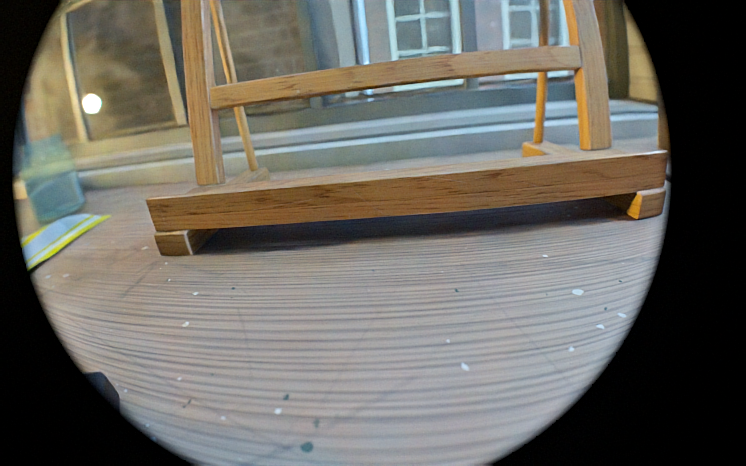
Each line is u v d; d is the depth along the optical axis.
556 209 0.203
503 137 0.380
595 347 0.091
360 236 0.206
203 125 0.256
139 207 0.337
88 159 0.628
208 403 0.094
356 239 0.203
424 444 0.074
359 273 0.164
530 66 0.219
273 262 0.187
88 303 0.156
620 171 0.162
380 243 0.193
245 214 0.196
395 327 0.123
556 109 0.455
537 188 0.171
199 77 0.254
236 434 0.083
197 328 0.134
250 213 0.195
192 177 0.444
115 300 0.159
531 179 0.170
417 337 0.116
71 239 0.255
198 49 0.252
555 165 0.166
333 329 0.126
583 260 0.142
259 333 0.128
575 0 0.209
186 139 0.614
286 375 0.105
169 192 0.387
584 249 0.151
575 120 0.379
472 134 0.384
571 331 0.102
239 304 0.150
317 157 0.414
